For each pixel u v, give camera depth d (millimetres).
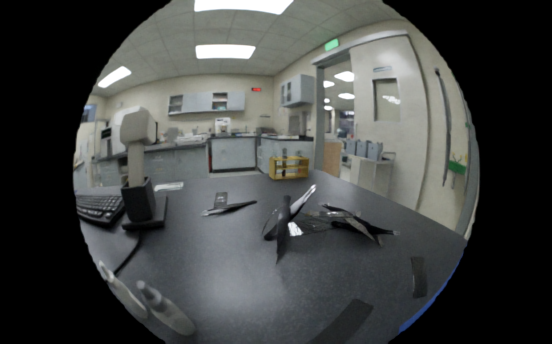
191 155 1691
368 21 1039
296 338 67
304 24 1577
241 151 4009
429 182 1035
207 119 4066
